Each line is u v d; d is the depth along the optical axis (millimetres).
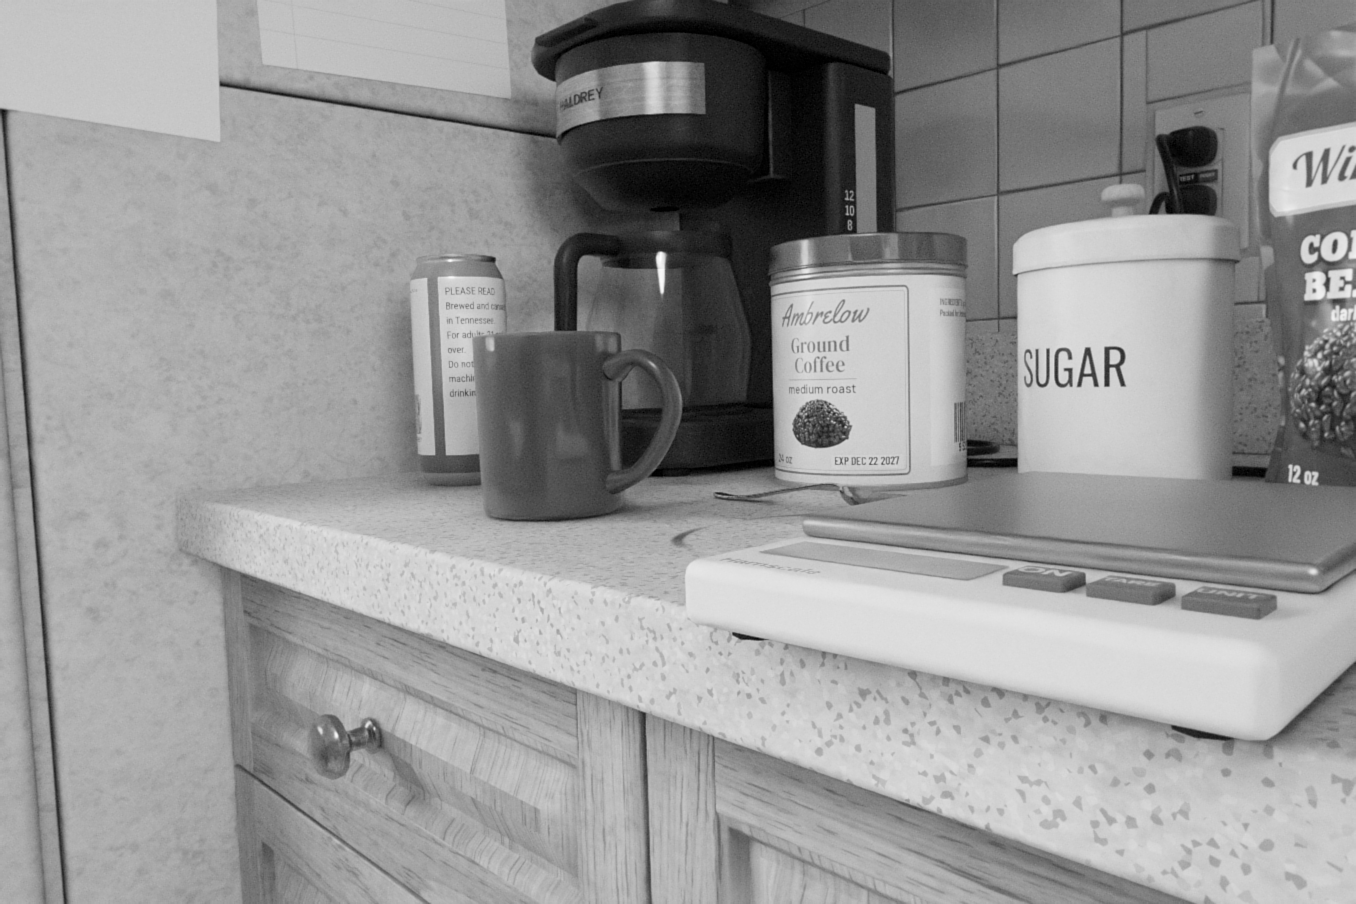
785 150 829
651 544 446
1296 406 450
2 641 660
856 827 315
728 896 363
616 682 354
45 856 692
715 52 732
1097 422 512
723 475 725
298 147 775
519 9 901
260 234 759
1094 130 848
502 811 470
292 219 775
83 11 676
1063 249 515
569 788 439
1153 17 807
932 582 249
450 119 866
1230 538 257
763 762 343
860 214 824
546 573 388
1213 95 781
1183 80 794
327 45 787
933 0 949
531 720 445
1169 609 216
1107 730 225
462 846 501
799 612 260
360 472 819
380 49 815
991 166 919
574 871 442
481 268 698
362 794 579
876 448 607
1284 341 462
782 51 778
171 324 720
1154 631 201
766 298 866
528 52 909
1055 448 529
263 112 757
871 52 826
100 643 698
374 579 487
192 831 743
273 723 682
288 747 657
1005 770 245
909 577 256
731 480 691
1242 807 206
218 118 735
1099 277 506
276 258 768
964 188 940
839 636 252
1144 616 211
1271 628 199
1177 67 796
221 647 752
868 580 254
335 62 791
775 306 649
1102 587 227
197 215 729
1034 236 532
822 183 813
